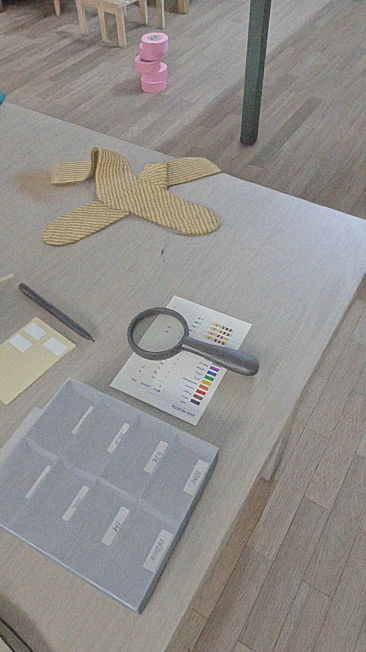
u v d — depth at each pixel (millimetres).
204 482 433
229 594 1052
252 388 514
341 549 1103
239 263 635
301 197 1933
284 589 1055
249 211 703
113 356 545
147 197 712
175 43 2919
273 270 625
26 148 826
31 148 826
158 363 536
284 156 2120
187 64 2731
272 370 528
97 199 722
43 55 2857
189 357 540
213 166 772
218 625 1016
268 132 2250
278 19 3118
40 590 398
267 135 2233
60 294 608
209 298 597
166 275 624
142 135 2261
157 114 2381
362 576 1067
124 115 2383
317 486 1196
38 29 3113
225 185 745
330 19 3097
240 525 1142
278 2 3311
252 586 1060
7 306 597
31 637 377
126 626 380
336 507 1163
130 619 383
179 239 668
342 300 590
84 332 557
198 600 1046
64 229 681
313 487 1195
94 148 739
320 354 540
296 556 1097
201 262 638
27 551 417
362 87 2506
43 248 663
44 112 2422
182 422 491
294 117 2330
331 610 1028
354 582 1060
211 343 552
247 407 500
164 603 389
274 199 719
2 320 583
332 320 570
